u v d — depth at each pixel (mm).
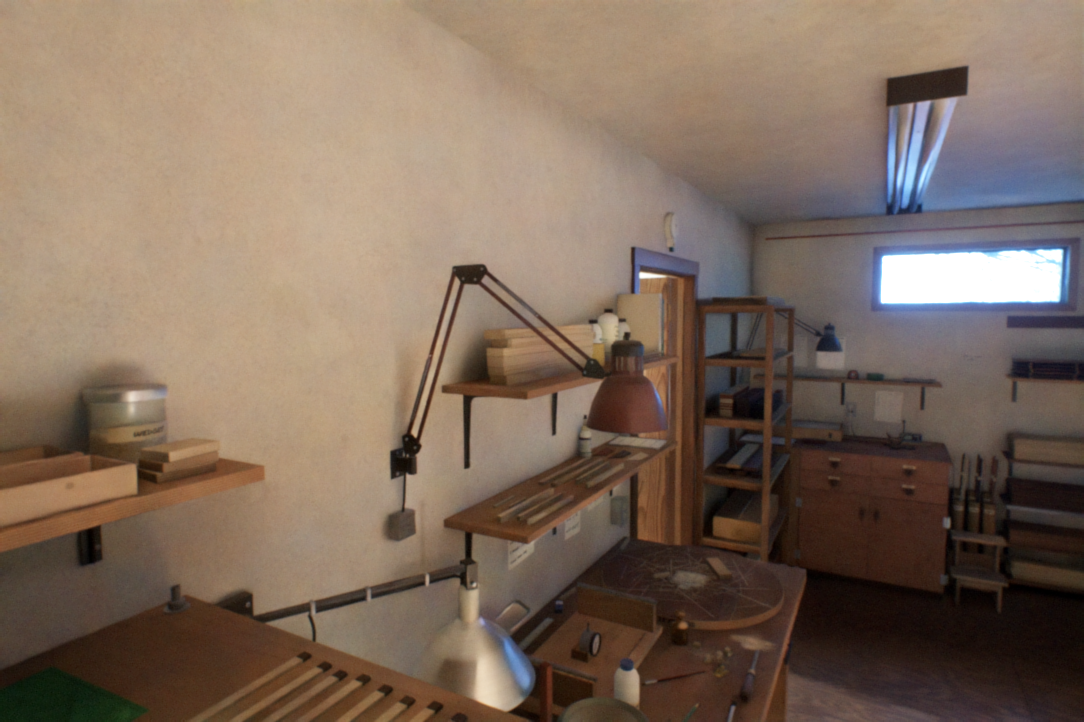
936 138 2164
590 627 1804
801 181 3218
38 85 771
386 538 1344
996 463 4052
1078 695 2953
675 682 1567
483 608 1686
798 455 4216
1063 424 4026
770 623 1859
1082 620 3661
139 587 896
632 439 2404
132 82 866
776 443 4302
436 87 1441
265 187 1055
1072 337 3975
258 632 832
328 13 1160
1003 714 2817
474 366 1612
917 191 3132
